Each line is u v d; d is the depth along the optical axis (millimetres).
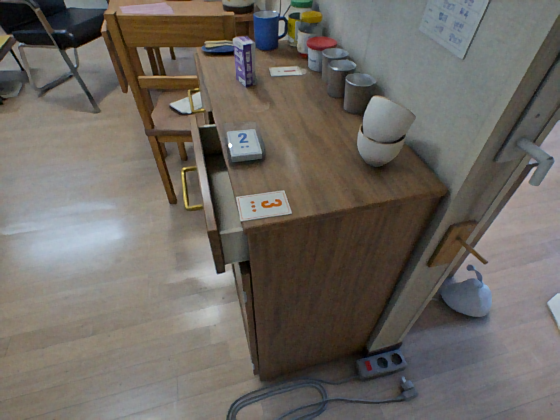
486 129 498
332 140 688
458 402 1062
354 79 763
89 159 1924
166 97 1555
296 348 967
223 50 1014
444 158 598
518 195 1757
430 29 572
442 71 565
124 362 1133
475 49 494
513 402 1066
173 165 1897
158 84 1217
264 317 767
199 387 1081
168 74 2747
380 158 587
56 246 1477
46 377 1098
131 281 1356
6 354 1148
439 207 633
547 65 430
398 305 888
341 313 873
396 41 671
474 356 1164
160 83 1214
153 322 1234
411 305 920
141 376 1102
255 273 625
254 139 654
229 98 810
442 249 703
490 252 1487
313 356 1059
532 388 1096
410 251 730
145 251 1464
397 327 1023
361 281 771
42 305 1277
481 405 1058
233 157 617
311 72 923
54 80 2553
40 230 1541
